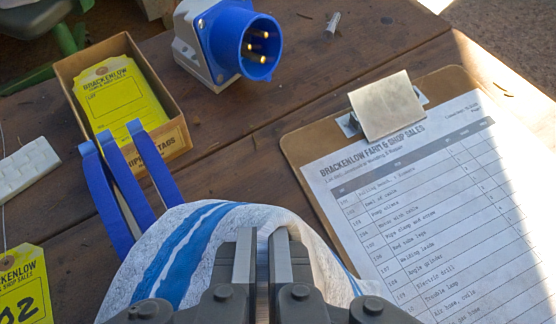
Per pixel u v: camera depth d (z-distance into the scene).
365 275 0.328
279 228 0.146
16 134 0.442
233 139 0.424
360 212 0.361
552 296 0.311
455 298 0.314
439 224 0.351
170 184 0.245
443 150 0.396
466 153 0.392
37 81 1.635
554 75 1.647
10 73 1.827
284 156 0.406
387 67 0.473
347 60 0.483
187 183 0.393
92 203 0.386
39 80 1.635
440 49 0.486
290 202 0.375
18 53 1.908
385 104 0.417
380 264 0.333
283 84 0.465
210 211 0.201
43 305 0.330
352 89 0.455
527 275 0.322
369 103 0.415
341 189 0.376
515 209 0.355
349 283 0.224
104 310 0.207
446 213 0.356
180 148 0.406
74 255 0.356
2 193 0.388
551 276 0.320
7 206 0.389
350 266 0.334
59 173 0.408
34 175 0.399
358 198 0.370
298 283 0.113
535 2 1.930
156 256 0.200
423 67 0.470
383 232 0.349
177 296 0.177
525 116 0.420
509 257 0.331
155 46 0.517
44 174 0.405
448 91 0.441
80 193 0.393
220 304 0.104
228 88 0.466
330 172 0.387
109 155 0.260
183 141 0.403
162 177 0.246
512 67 1.685
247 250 0.131
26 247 0.361
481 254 0.333
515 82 0.449
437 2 1.969
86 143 0.283
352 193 0.373
